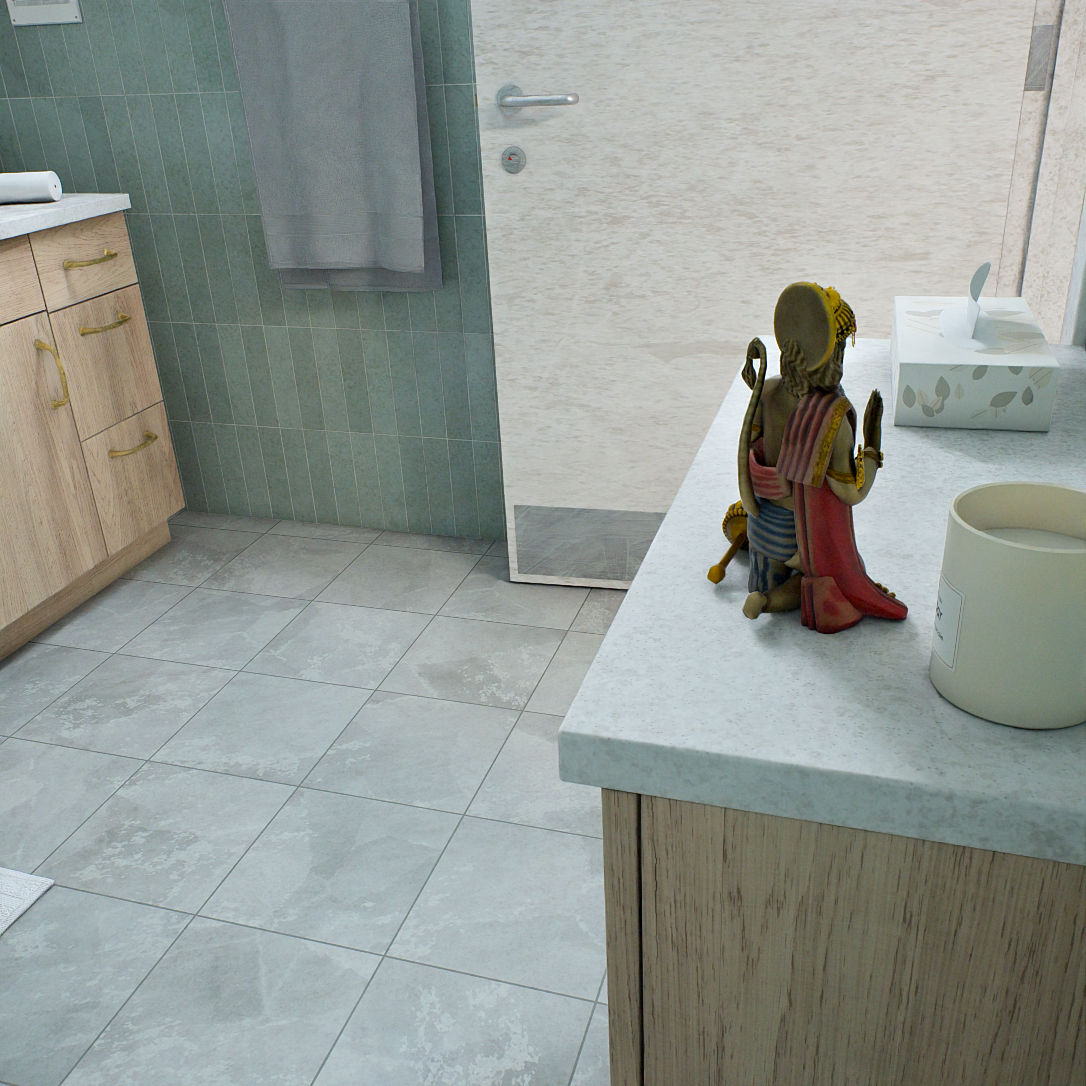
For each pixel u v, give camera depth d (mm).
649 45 1897
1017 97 1803
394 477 2669
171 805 1787
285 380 2643
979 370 817
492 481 2590
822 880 496
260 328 2601
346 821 1730
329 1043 1351
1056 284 1948
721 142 1938
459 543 2652
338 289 2411
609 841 526
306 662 2178
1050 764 465
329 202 2292
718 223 1999
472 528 2664
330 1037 1359
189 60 2365
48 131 2544
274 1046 1351
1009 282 1970
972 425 836
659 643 570
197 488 2869
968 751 476
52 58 2461
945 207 1900
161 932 1533
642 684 535
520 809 1737
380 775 1833
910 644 558
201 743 1942
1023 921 472
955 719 497
